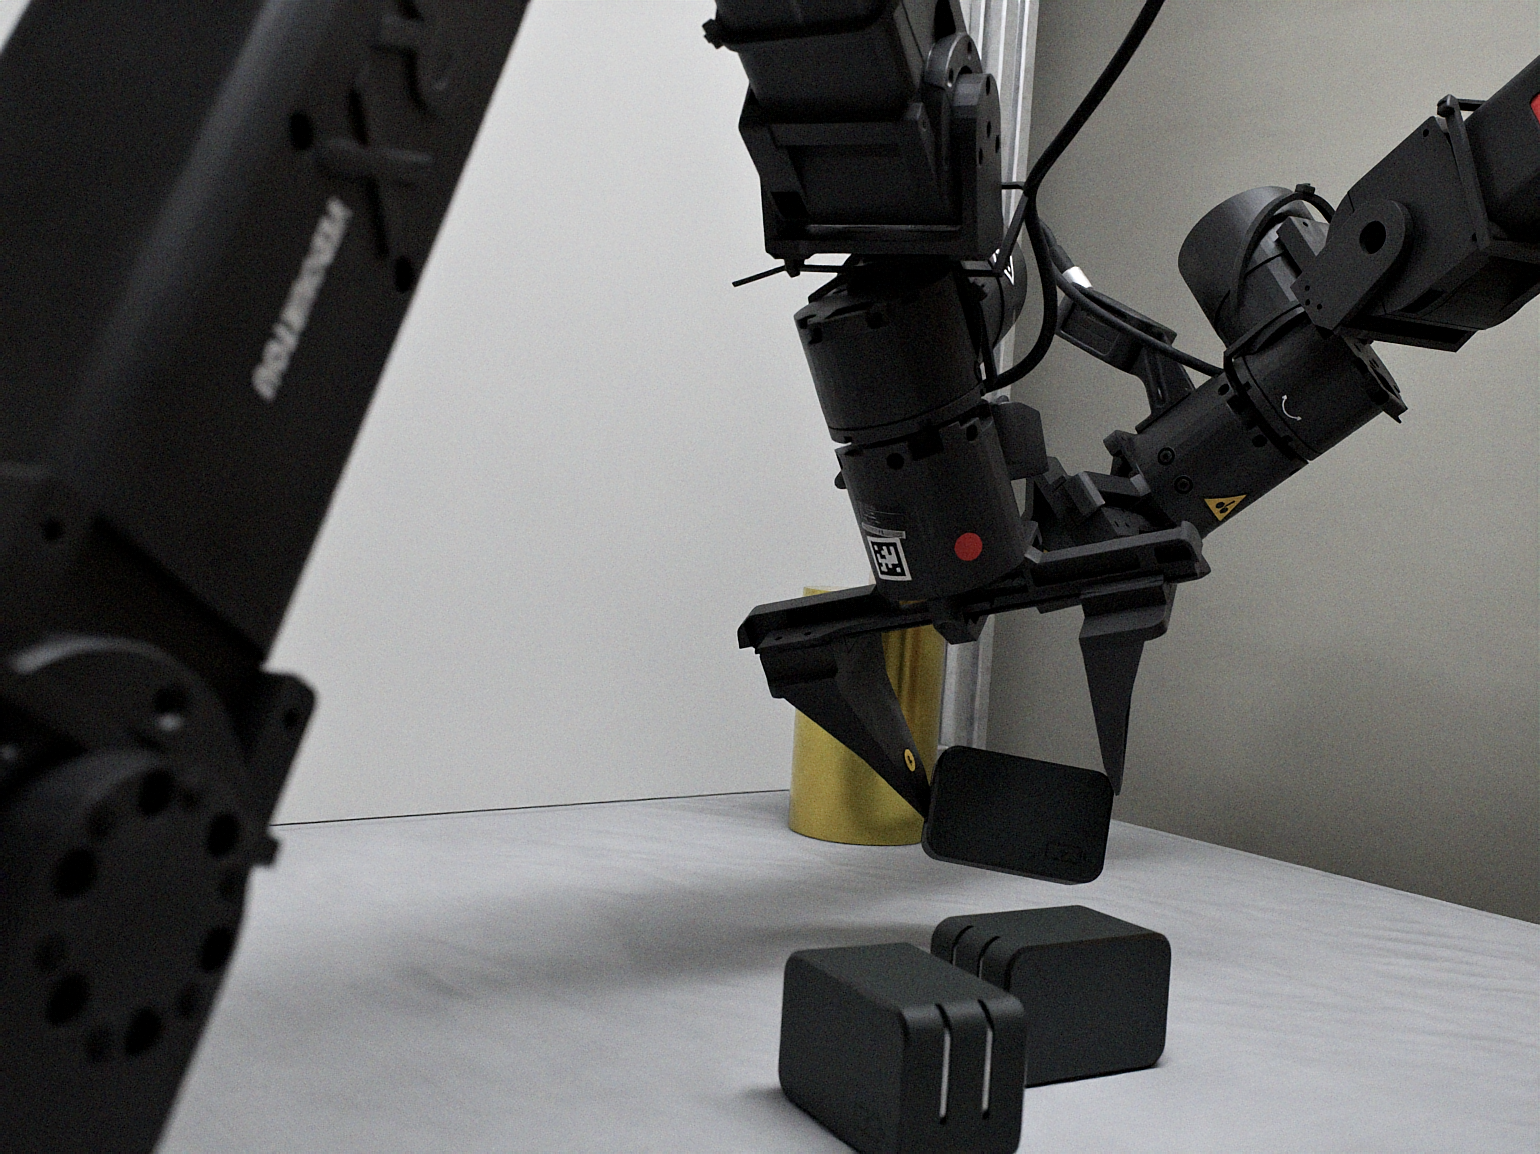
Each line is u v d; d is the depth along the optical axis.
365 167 0.234
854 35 0.466
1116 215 1.122
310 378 0.228
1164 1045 0.511
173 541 0.204
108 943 0.180
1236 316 0.735
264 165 0.216
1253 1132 0.461
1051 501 0.723
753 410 0.933
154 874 0.186
